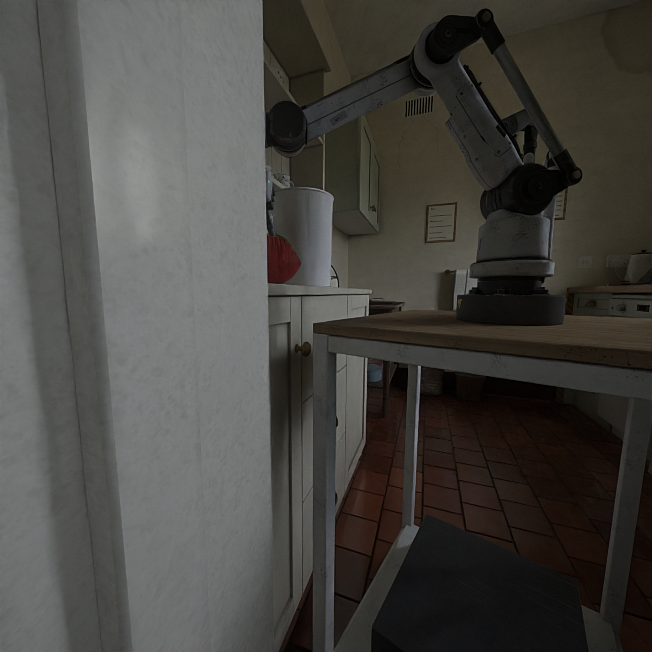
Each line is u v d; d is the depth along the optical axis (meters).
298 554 0.717
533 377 0.293
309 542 0.787
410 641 0.508
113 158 0.075
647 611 0.787
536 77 2.143
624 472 0.590
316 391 0.462
